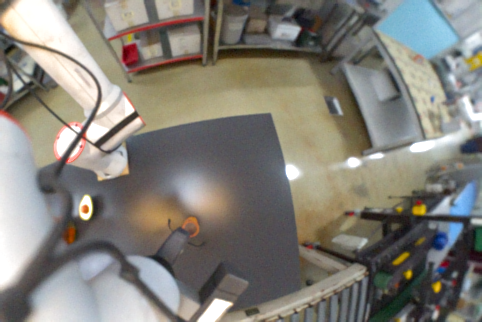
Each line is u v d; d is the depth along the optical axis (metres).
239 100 1.350
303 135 1.340
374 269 0.567
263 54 1.371
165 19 0.803
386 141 1.104
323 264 0.843
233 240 0.525
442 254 0.563
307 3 0.610
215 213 0.528
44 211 0.057
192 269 0.522
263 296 0.518
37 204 0.054
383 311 0.528
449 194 0.671
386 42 0.615
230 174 0.532
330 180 1.327
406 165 1.335
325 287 0.617
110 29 0.802
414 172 1.332
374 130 1.107
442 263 1.044
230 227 0.527
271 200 0.529
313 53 1.378
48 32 0.117
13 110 1.362
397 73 0.638
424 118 0.591
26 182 0.051
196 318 0.130
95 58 1.374
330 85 1.363
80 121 1.347
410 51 0.622
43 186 0.061
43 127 1.349
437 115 0.596
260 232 0.526
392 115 1.116
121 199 0.530
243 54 1.370
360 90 1.121
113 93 0.280
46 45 0.129
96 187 0.531
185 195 0.530
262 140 0.536
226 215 0.528
